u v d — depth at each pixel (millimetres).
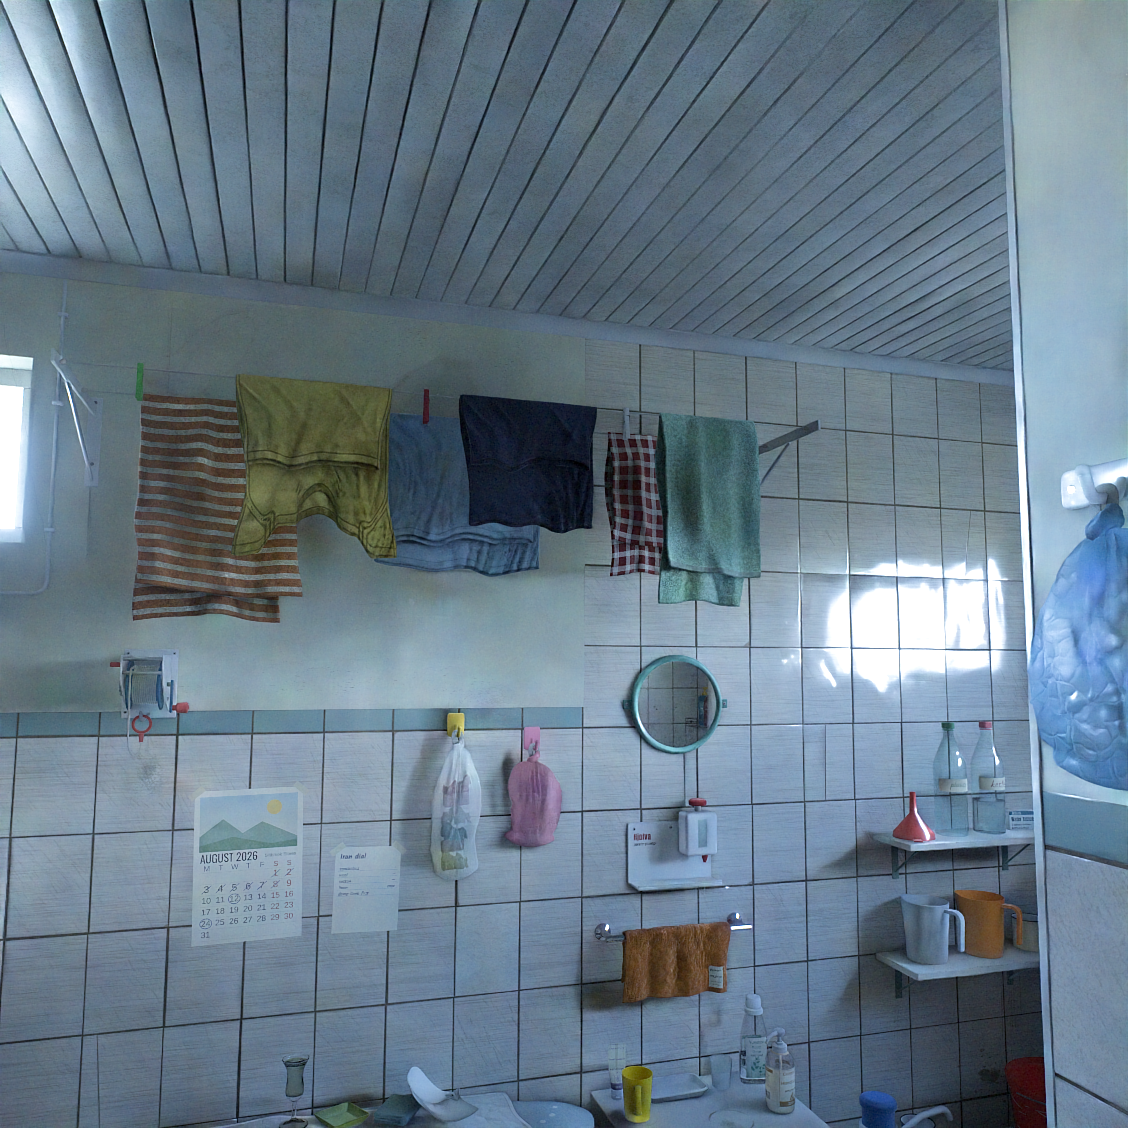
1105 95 828
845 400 2599
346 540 2155
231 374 2113
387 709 2146
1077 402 845
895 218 1800
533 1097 2162
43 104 1448
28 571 1953
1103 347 820
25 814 1910
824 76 1363
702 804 2295
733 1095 2184
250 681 2063
